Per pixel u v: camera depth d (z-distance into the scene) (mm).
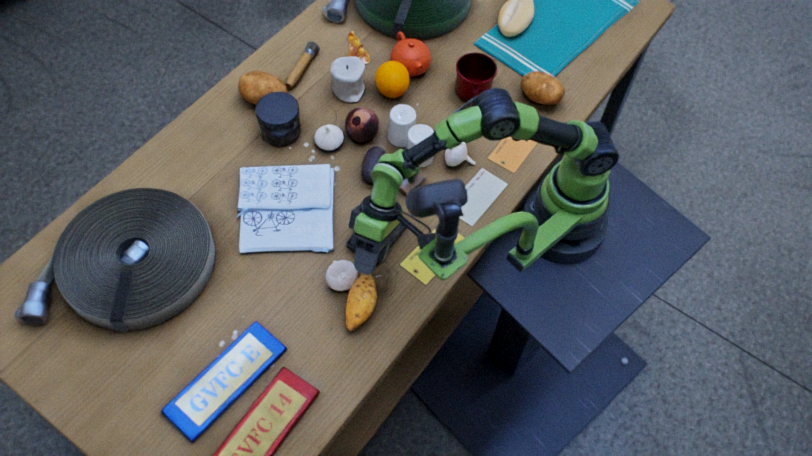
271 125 1569
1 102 2662
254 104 1690
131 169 1583
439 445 2110
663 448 2136
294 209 1542
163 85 2739
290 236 1503
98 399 1326
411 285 1473
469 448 2096
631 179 1725
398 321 1432
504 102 1221
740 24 3054
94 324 1391
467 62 1710
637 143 2707
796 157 2709
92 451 1280
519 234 1633
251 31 2901
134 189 1505
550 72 1780
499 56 1798
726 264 2462
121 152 2576
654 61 2923
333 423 1325
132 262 1427
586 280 1582
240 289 1451
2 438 2061
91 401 1324
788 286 2431
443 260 1208
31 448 2051
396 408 2159
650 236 1647
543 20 1871
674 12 3072
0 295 1420
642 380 2239
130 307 1370
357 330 1418
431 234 1299
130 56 2804
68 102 2677
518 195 1597
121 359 1366
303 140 1644
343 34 1816
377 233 1300
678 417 2186
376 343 1407
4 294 1421
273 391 1335
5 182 2490
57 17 2889
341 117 1683
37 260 1462
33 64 2761
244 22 2924
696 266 2453
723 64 2933
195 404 1317
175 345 1385
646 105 2803
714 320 2354
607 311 1547
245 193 1542
